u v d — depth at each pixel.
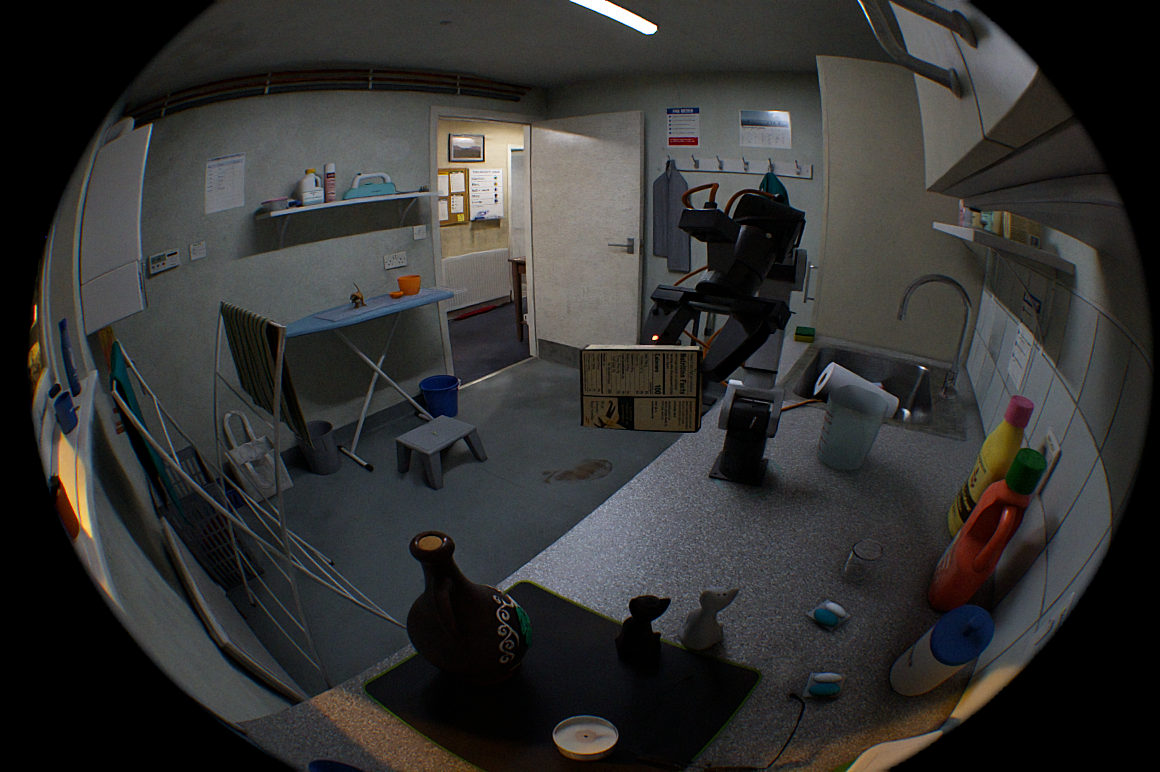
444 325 2.825
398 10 1.118
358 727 0.269
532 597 0.515
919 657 0.282
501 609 0.359
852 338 1.469
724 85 2.259
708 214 0.412
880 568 0.515
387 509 1.889
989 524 0.386
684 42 1.750
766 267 0.464
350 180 2.034
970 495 0.521
